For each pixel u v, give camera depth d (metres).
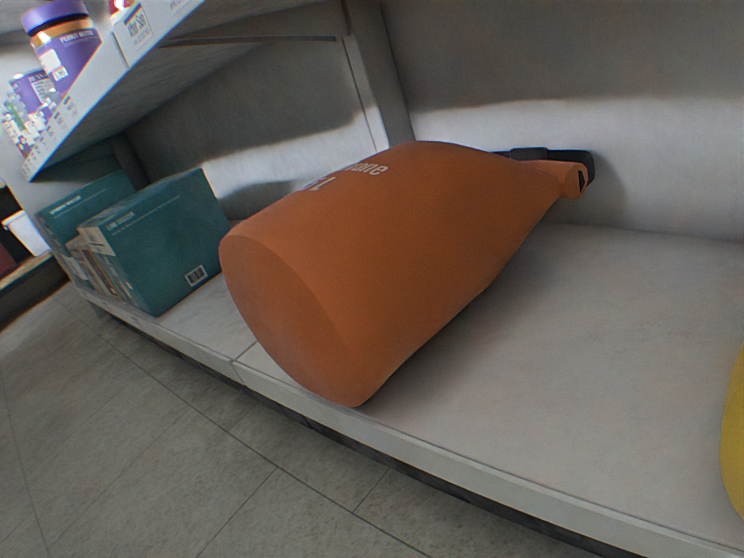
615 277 0.426
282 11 0.327
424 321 0.321
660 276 0.421
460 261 0.331
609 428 0.293
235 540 0.409
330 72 0.500
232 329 0.457
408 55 0.449
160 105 0.681
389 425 0.314
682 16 0.333
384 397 0.336
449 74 0.450
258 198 0.758
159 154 0.820
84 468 0.510
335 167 0.619
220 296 0.537
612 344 0.354
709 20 0.327
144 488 0.471
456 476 0.302
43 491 0.479
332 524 0.420
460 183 0.317
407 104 0.497
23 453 0.557
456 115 0.485
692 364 0.329
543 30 0.383
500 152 0.496
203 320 0.491
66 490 0.478
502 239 0.370
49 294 1.398
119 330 0.875
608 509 0.250
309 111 0.560
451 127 0.499
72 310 1.113
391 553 0.394
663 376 0.323
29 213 0.685
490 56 0.420
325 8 0.365
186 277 0.556
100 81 0.265
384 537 0.407
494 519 0.415
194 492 0.462
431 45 0.431
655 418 0.295
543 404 0.314
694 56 0.354
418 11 0.406
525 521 0.395
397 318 0.288
